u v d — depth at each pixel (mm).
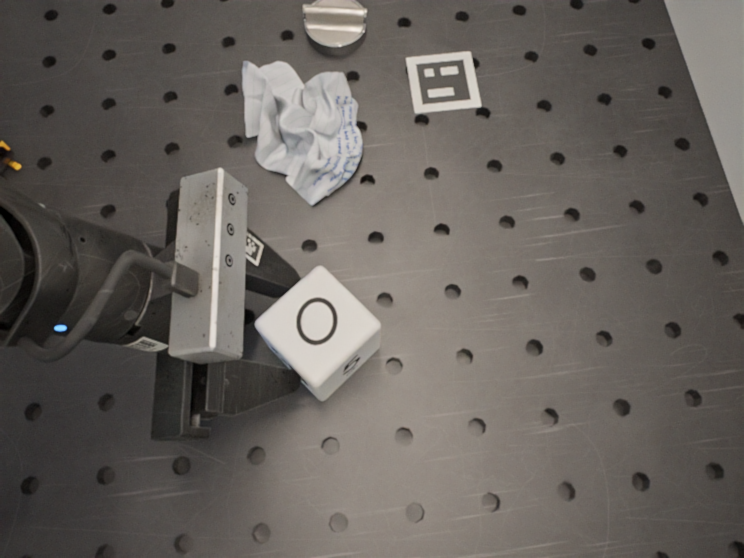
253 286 432
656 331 476
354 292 489
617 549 427
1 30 573
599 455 447
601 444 450
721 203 511
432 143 531
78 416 459
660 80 550
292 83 551
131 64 560
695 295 486
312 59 560
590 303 484
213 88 551
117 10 580
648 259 496
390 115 540
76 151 531
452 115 540
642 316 480
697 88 543
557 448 449
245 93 513
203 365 361
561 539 429
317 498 439
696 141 530
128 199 516
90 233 309
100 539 432
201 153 530
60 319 298
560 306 484
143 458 449
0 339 287
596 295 486
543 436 452
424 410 459
